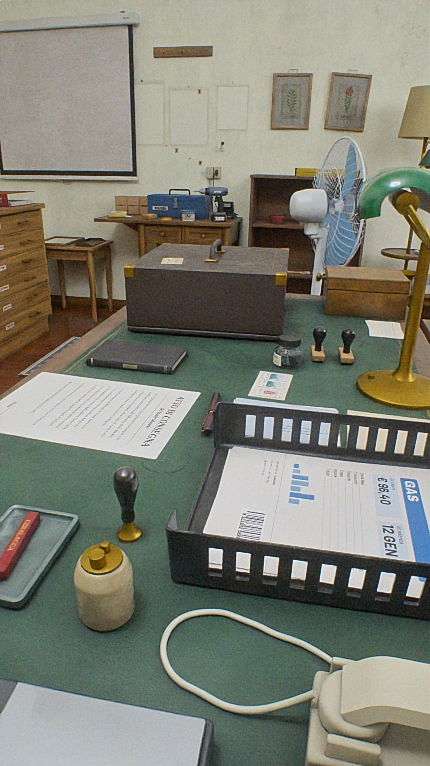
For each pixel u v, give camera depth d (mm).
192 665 377
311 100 3164
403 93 3043
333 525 515
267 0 2991
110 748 288
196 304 1057
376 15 2909
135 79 3323
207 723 310
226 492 564
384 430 722
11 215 2849
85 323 3666
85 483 591
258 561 422
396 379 831
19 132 3574
